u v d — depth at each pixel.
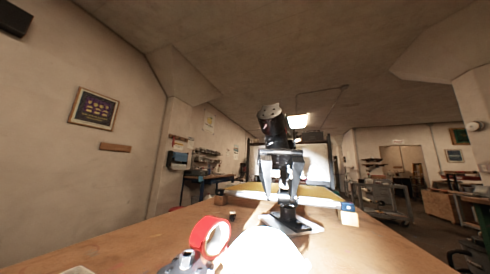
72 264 0.295
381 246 0.405
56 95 1.245
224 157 4.100
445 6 1.304
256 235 0.280
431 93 2.735
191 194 2.780
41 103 1.170
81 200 1.367
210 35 1.668
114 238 0.402
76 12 1.378
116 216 1.625
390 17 1.412
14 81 1.060
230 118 4.507
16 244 1.046
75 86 1.355
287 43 1.742
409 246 0.409
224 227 0.379
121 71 1.721
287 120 0.434
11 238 1.028
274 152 0.289
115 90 1.657
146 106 1.996
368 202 4.190
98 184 1.487
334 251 0.372
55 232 1.215
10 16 0.999
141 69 1.948
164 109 2.270
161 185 2.006
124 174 1.714
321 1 1.296
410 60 1.829
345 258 0.344
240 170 5.222
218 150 3.798
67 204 1.283
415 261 0.341
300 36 1.644
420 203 4.278
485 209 1.056
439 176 4.039
